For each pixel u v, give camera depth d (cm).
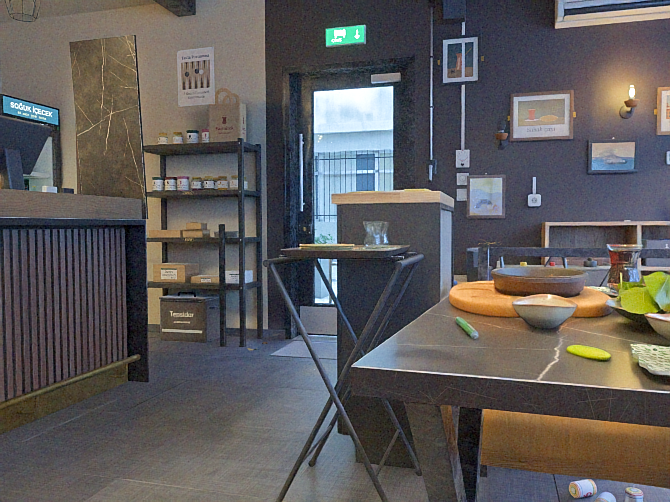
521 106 390.4
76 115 324.1
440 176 408.3
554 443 125.8
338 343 212.2
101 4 466.2
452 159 405.5
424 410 62.1
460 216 405.6
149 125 471.2
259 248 444.9
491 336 70.4
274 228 444.7
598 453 122.8
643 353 56.4
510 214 396.3
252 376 334.9
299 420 258.4
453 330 74.5
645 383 49.1
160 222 472.1
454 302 95.6
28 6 469.8
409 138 413.2
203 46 454.9
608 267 199.3
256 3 441.2
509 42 391.9
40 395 248.5
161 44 465.1
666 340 67.5
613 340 67.6
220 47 450.9
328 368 353.1
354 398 211.2
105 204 288.6
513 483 194.3
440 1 403.3
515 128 392.0
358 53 420.9
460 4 389.1
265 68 441.3
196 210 462.5
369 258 168.2
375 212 206.2
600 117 378.2
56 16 491.7
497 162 397.2
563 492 187.6
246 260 452.3
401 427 206.8
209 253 460.9
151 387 312.8
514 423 128.9
